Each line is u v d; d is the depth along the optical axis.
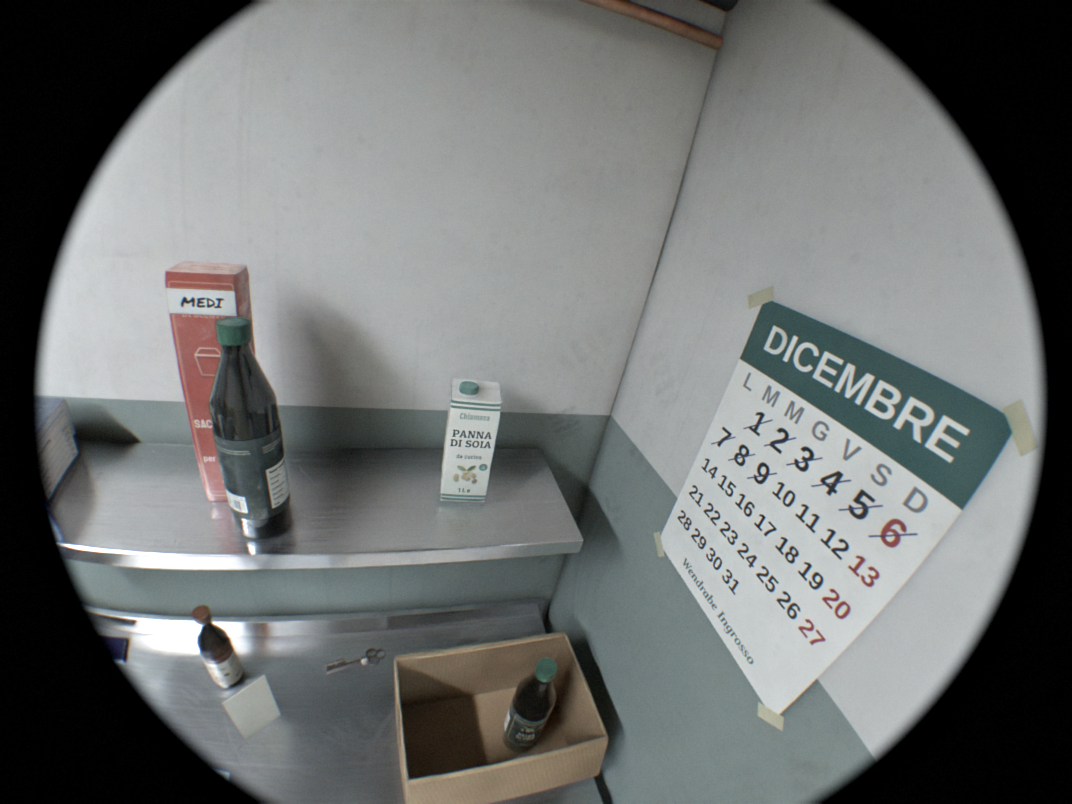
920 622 0.319
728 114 0.572
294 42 0.458
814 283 0.449
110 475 0.564
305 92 0.492
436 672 0.806
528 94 0.560
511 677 0.896
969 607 0.280
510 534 0.639
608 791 0.791
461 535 0.620
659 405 0.721
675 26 0.519
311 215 0.568
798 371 0.461
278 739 0.723
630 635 0.768
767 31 0.489
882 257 0.374
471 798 0.620
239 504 0.503
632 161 0.641
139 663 0.751
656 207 0.687
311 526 0.578
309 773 0.682
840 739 0.366
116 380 0.594
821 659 0.403
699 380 0.628
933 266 0.329
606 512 0.882
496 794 0.636
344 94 0.505
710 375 0.606
